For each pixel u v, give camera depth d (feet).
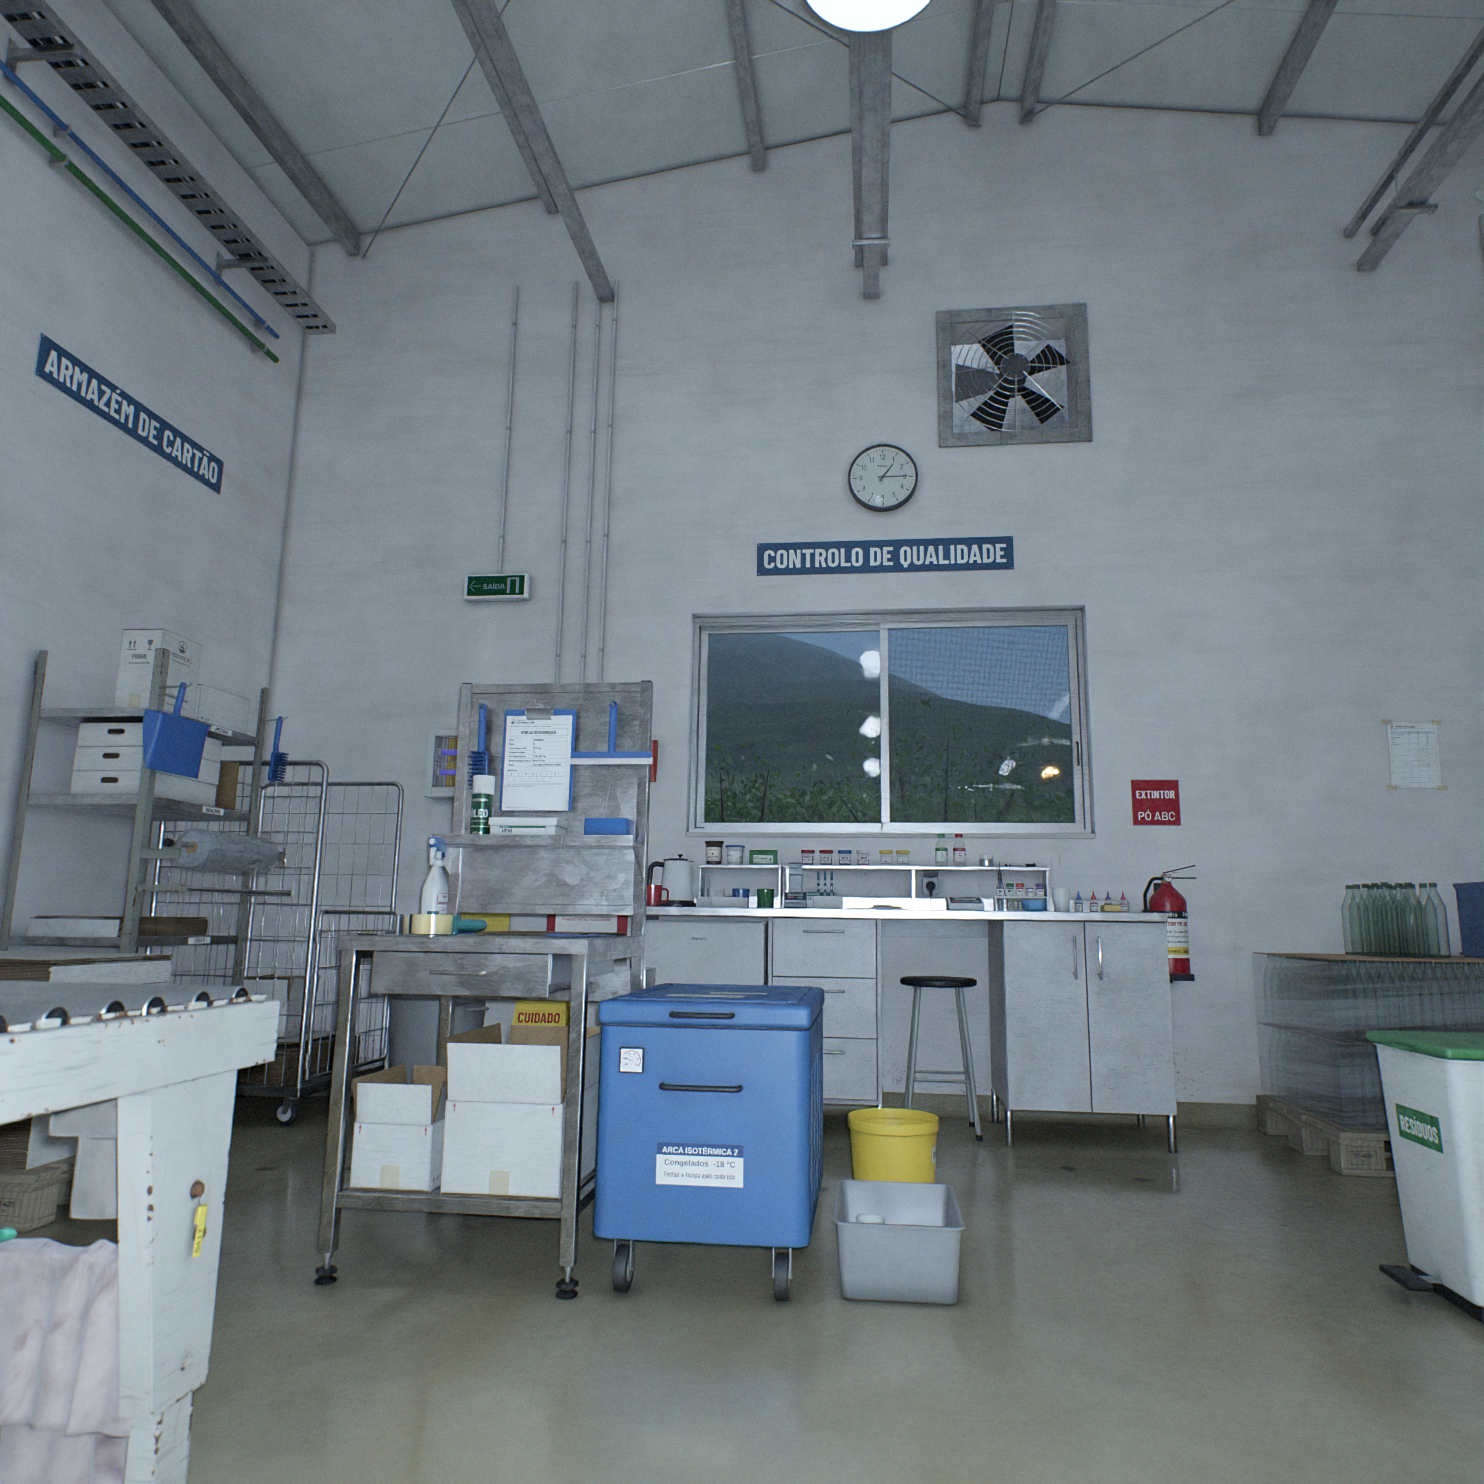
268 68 15.082
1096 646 15.785
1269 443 16.024
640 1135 7.708
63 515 12.872
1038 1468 5.297
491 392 17.761
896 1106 14.937
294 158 16.480
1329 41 15.522
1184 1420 5.834
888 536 16.479
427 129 16.561
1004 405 16.871
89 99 12.845
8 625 12.040
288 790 16.654
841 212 17.591
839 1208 8.089
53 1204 9.243
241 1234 8.970
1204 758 15.308
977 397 17.369
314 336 18.369
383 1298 7.520
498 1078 7.968
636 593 16.807
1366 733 15.103
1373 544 15.568
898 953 15.329
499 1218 9.553
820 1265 8.373
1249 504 15.893
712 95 16.693
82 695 13.163
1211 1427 5.756
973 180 17.408
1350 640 15.361
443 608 17.158
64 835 12.855
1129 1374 6.421
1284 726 15.255
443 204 18.202
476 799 9.972
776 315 17.388
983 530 16.313
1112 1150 12.799
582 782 10.368
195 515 15.392
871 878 15.568
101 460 13.515
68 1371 4.337
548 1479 5.129
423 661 17.034
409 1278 7.941
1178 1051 14.644
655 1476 5.171
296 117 15.984
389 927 15.977
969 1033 15.015
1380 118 16.713
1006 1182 11.143
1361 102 16.477
